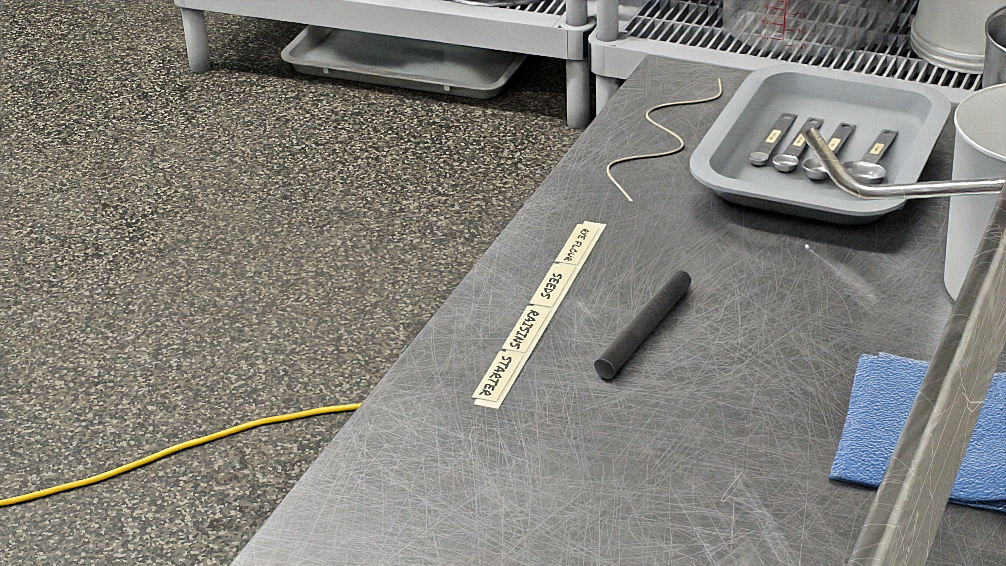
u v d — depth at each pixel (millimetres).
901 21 3401
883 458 1243
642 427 1294
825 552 1178
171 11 4038
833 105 1672
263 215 3291
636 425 1296
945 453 322
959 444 340
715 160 1562
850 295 1423
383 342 2944
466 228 3228
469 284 1456
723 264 1467
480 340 1391
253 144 3514
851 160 1591
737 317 1404
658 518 1212
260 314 3025
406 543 1200
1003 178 422
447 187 3350
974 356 333
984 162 1315
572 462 1264
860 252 1474
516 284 1453
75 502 2637
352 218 3271
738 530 1199
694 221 1523
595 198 1560
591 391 1331
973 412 352
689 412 1306
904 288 1429
